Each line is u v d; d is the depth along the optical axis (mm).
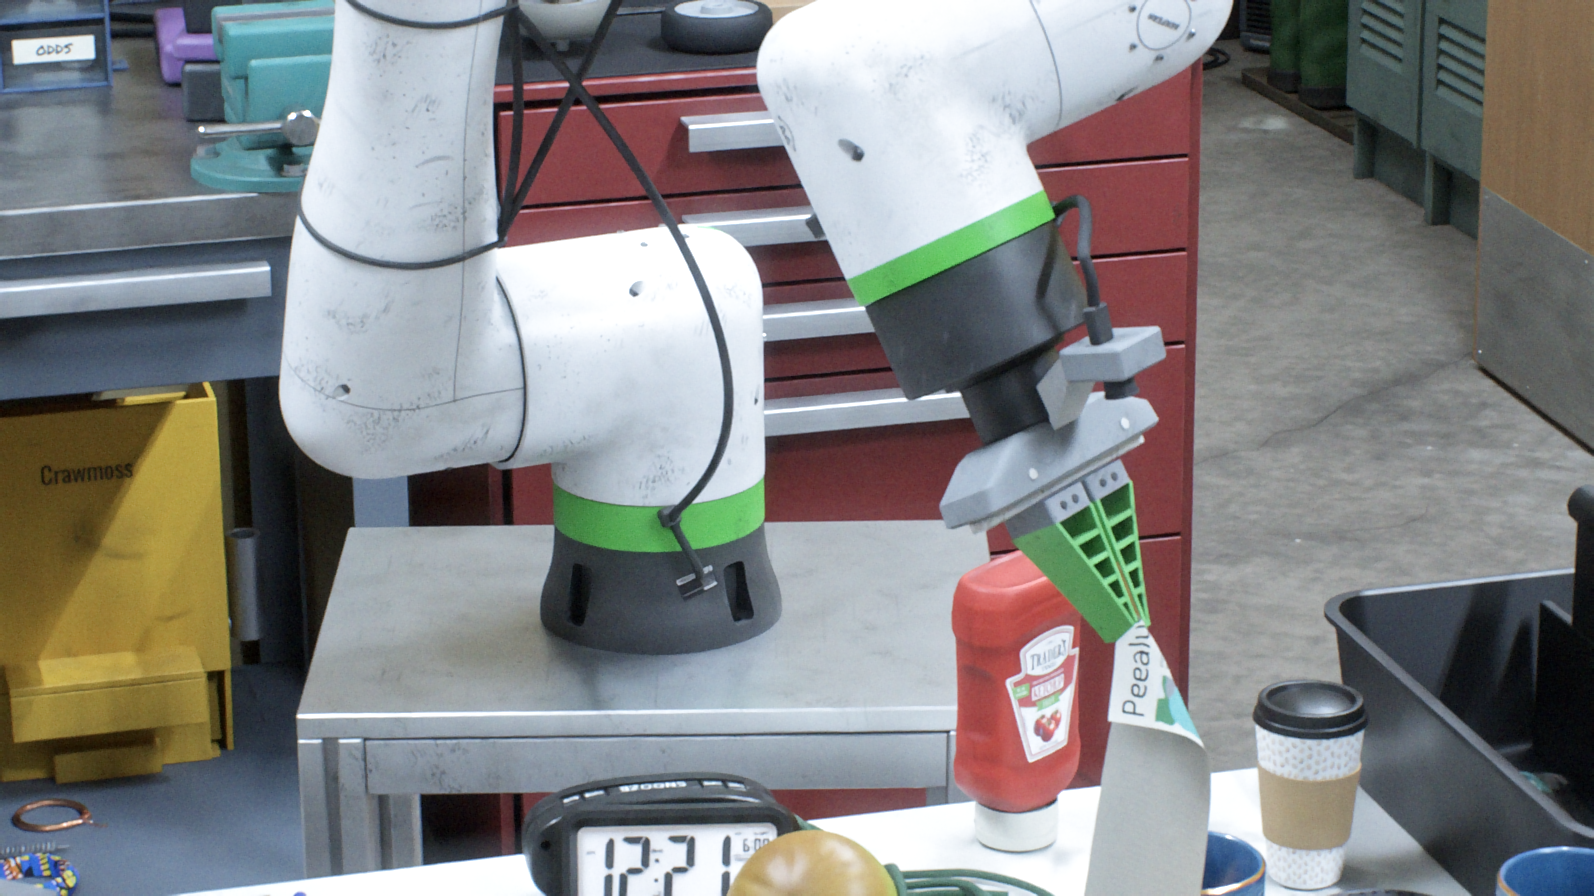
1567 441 5423
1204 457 5375
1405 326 5933
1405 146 6602
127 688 3796
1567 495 5215
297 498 4069
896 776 2505
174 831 3750
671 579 2573
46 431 3771
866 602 2663
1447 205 6451
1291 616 4813
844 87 1920
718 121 3625
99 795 3832
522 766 2501
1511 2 5496
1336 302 6053
